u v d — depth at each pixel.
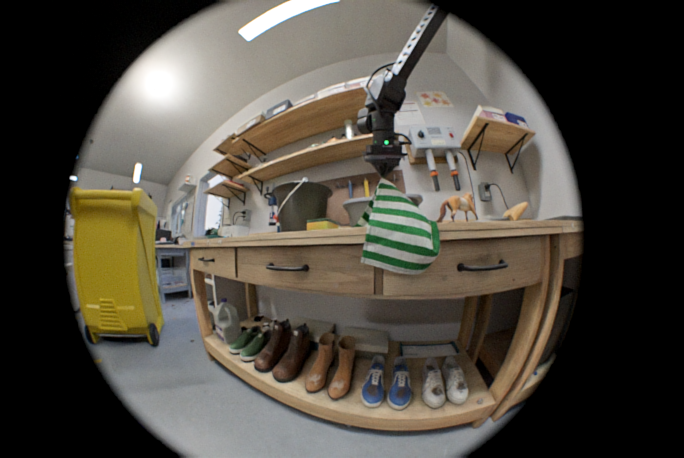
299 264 0.412
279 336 0.700
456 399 0.220
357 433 0.309
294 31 0.595
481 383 0.232
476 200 0.633
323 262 0.384
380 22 0.419
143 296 0.628
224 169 1.303
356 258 0.351
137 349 0.414
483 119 0.352
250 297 1.179
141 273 0.657
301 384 0.488
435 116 0.715
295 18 0.425
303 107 0.785
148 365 0.361
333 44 0.793
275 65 1.031
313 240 0.366
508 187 0.511
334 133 1.023
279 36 0.633
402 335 0.775
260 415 0.391
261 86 1.319
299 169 1.108
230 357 0.601
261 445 0.216
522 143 0.290
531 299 0.160
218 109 1.508
